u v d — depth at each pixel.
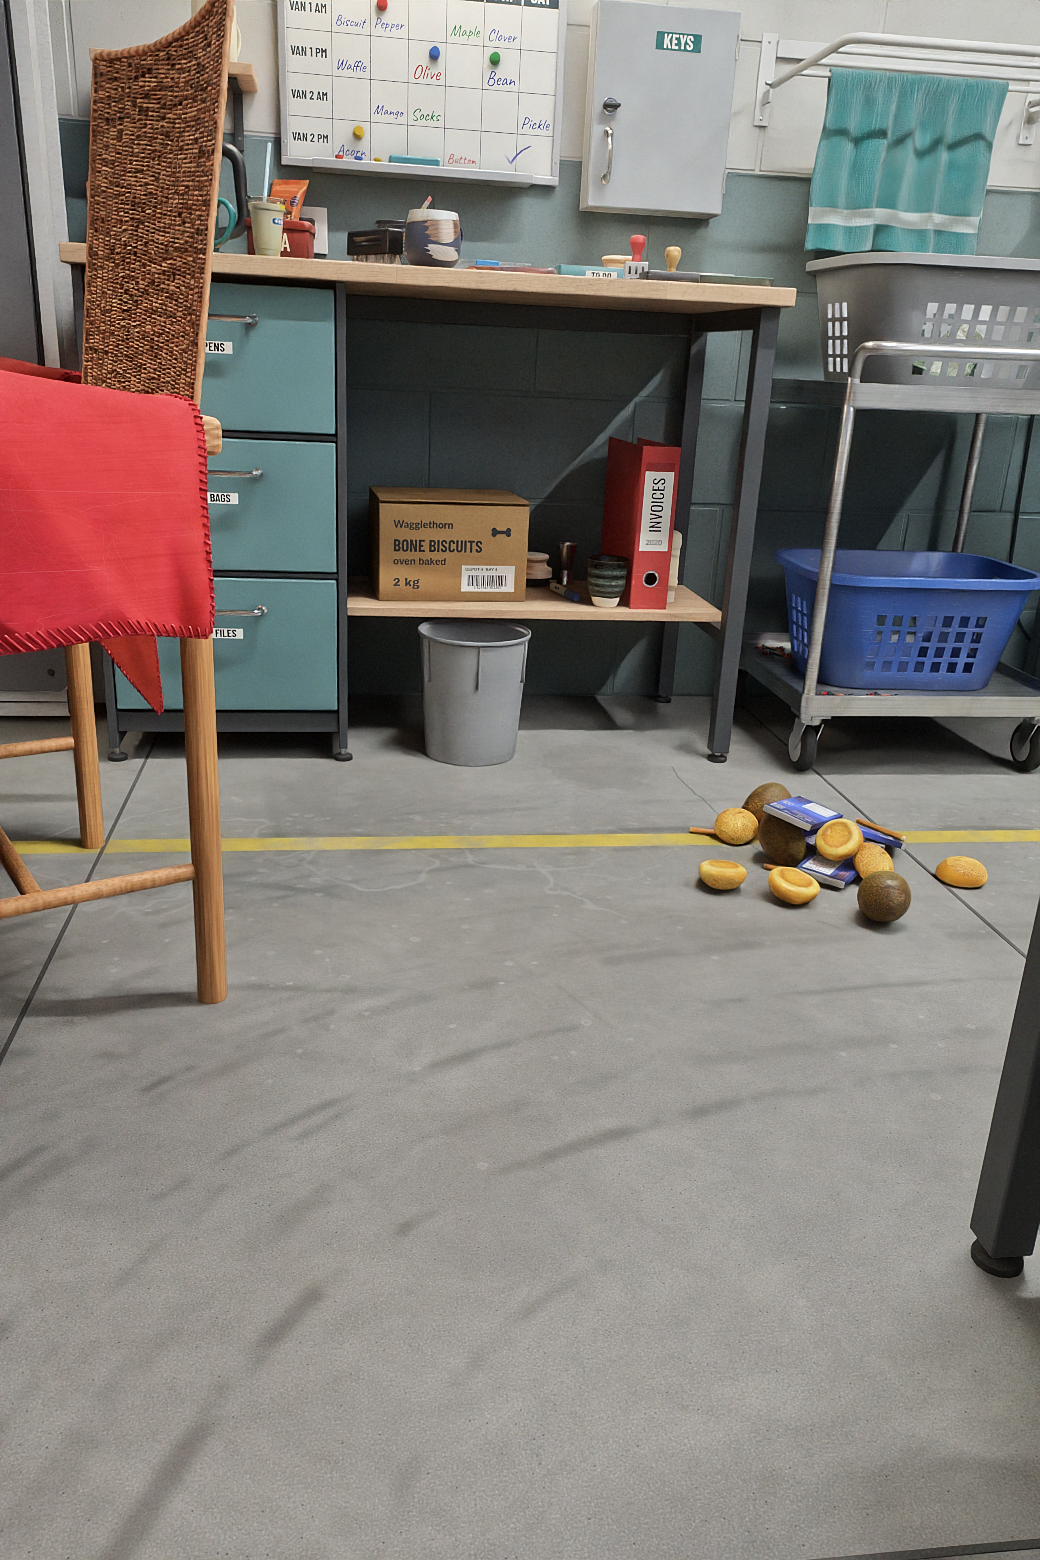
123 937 1.549
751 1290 1.009
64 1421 0.860
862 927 1.680
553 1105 1.243
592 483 2.612
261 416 2.006
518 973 1.506
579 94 2.349
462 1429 0.867
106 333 1.501
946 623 2.592
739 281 2.073
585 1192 1.116
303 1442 0.851
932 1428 0.889
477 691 2.197
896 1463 0.860
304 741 2.356
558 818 2.024
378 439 2.516
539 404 2.538
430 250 1.960
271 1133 1.178
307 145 2.299
